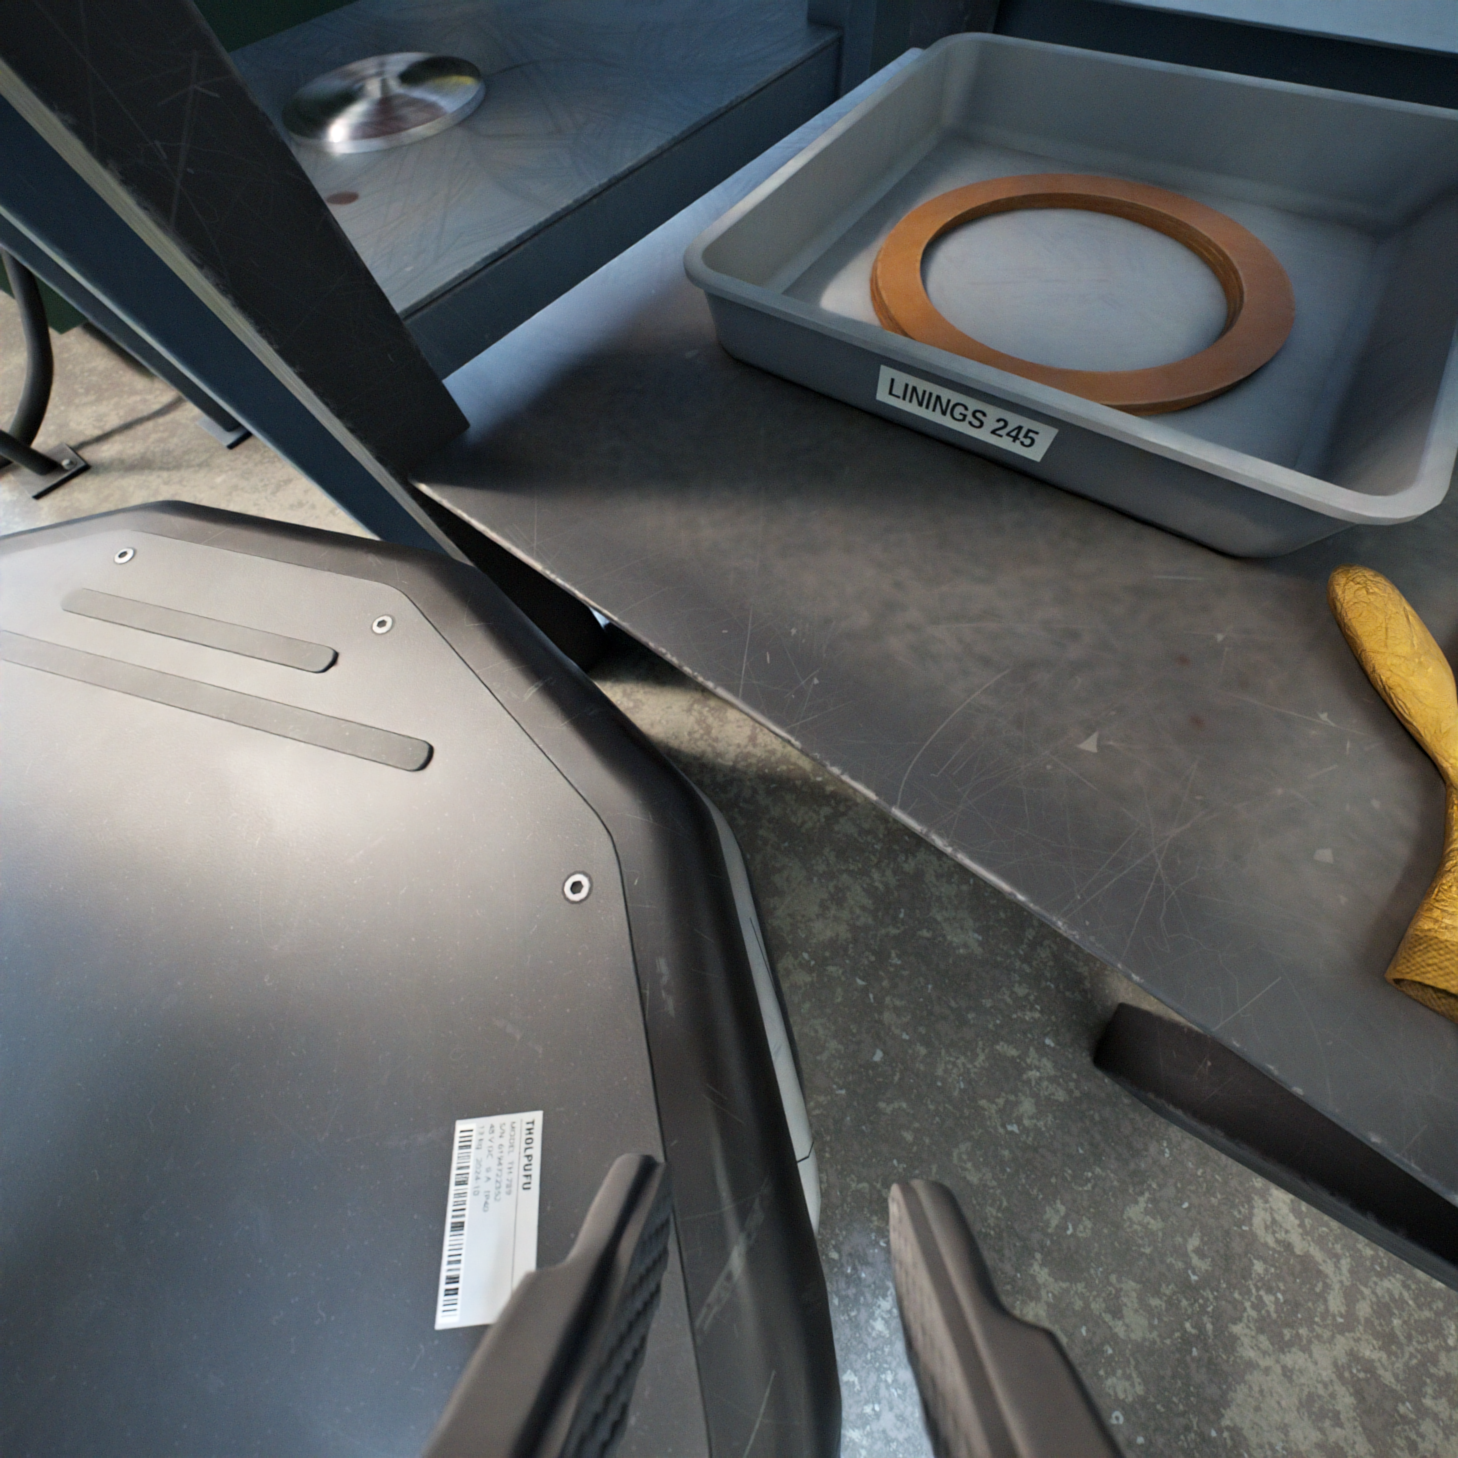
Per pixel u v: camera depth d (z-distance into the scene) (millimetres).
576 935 114
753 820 379
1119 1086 305
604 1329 54
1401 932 135
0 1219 99
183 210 137
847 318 188
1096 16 450
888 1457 251
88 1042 110
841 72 438
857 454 215
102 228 193
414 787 130
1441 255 205
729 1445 83
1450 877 132
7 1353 91
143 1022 111
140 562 166
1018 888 144
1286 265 246
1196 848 146
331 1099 104
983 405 185
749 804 384
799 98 421
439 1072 105
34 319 515
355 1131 102
